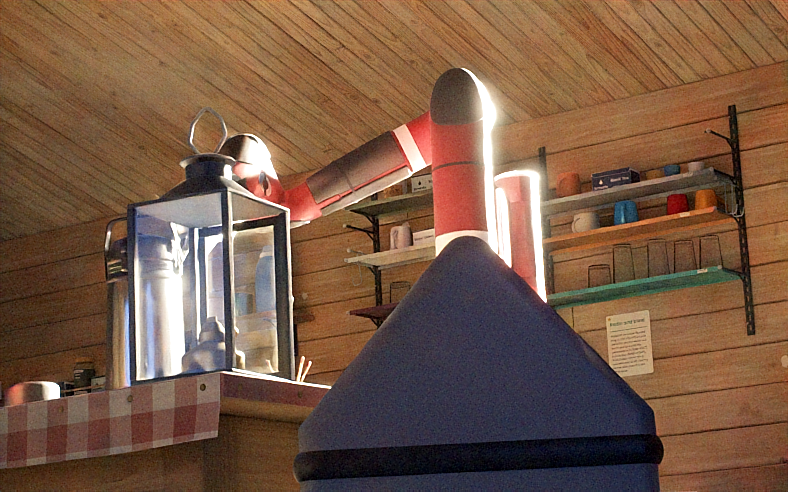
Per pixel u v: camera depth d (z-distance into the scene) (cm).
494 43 571.5
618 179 575.6
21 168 684.1
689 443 561.3
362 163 351.9
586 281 589.6
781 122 559.5
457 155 332.9
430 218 627.3
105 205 704.8
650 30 555.5
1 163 682.2
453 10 557.8
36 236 733.2
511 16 557.0
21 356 728.1
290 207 352.4
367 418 196.3
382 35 574.4
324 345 644.8
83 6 578.7
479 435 195.6
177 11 575.0
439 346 197.7
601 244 587.4
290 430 244.6
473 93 337.2
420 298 198.9
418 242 610.6
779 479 543.4
